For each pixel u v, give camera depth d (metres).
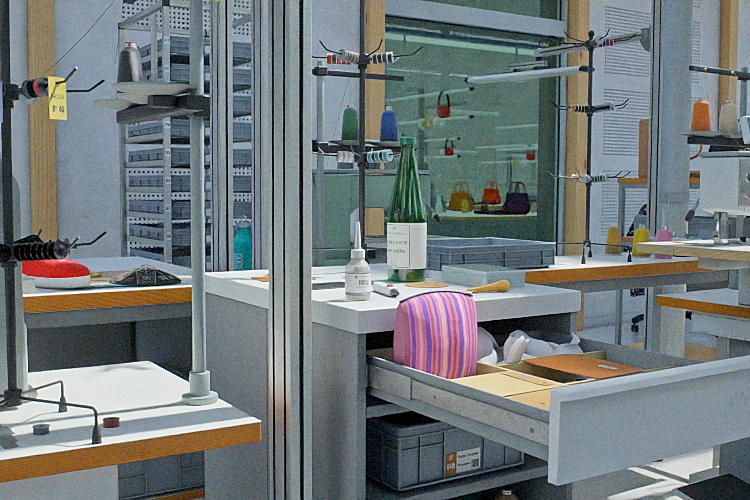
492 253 2.464
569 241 6.272
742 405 1.247
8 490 1.170
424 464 1.565
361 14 2.002
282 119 1.389
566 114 6.250
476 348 1.470
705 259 2.284
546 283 2.539
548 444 1.102
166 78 3.595
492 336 1.635
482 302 1.561
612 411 1.099
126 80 1.601
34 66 4.208
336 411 1.499
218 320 1.927
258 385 1.763
